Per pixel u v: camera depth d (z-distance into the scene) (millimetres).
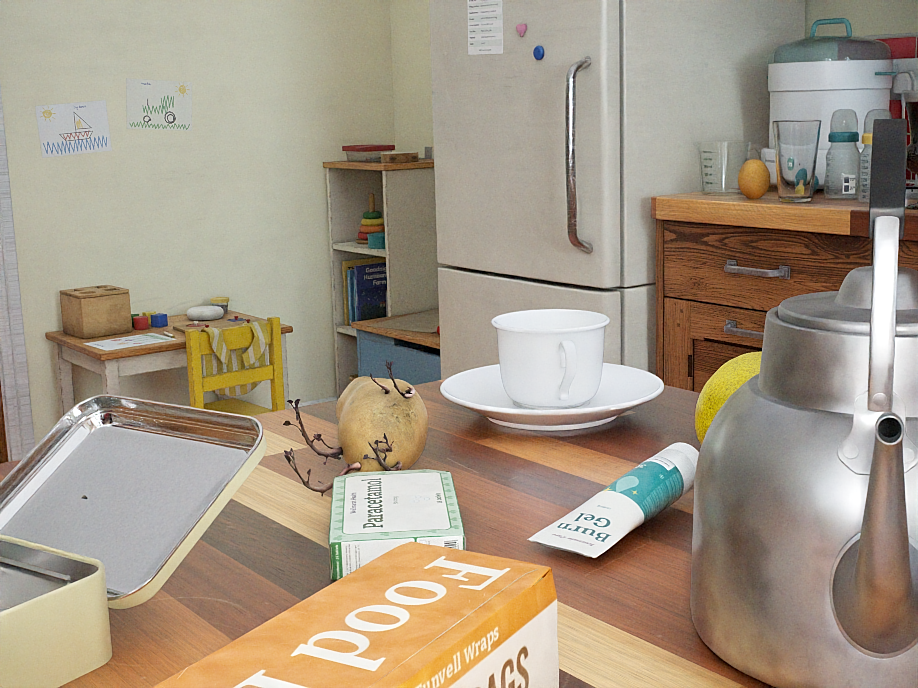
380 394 718
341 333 4288
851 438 428
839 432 432
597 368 831
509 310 2851
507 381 836
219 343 3329
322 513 664
